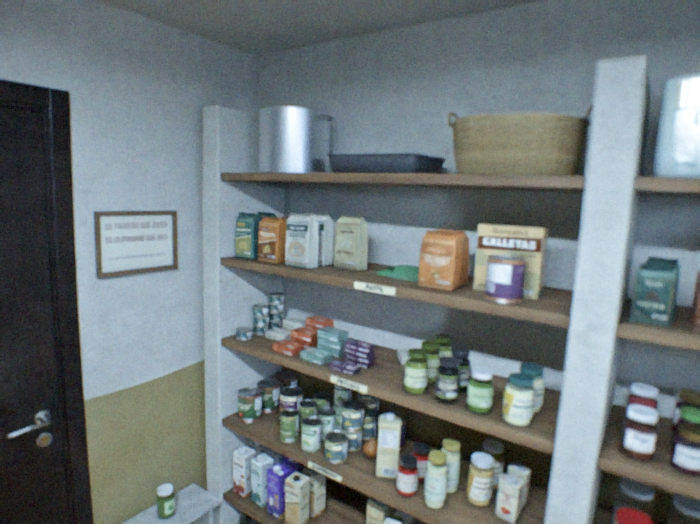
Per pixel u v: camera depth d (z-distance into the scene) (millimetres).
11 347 1436
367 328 1923
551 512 1159
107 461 1749
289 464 1904
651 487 1277
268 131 1674
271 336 1903
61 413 1587
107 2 1539
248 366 2036
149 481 1916
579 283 1072
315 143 1686
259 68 2137
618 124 994
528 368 1322
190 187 1928
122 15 1602
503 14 1484
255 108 2169
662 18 1236
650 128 1282
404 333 1821
